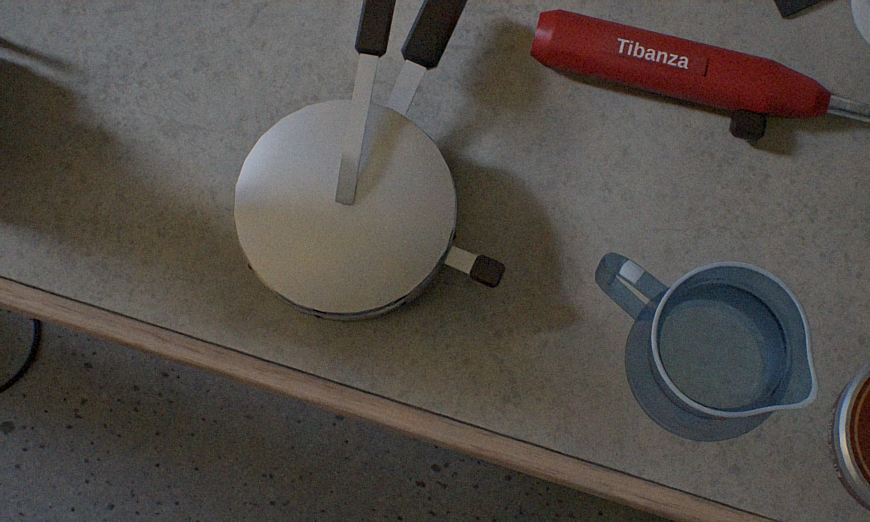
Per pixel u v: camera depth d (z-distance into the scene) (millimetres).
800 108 837
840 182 846
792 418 827
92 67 858
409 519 1613
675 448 825
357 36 796
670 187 846
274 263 794
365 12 796
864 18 841
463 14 862
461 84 856
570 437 826
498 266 807
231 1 863
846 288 838
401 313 837
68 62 859
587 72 842
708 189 846
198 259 842
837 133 850
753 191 846
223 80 857
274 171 800
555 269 840
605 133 851
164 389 1634
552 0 862
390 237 795
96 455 1624
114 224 845
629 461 824
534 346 834
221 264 841
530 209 845
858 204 844
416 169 800
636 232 843
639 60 835
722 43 858
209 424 1629
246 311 837
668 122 852
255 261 796
